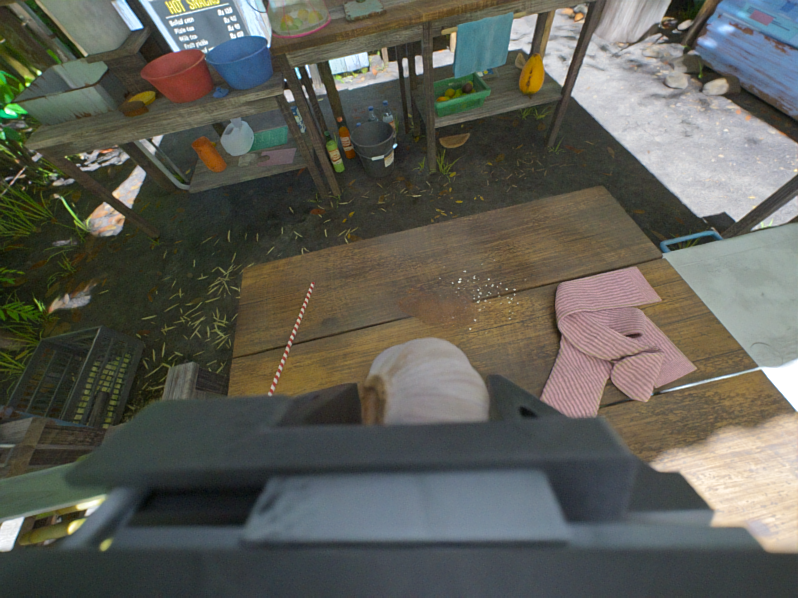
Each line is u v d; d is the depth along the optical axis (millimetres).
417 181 1980
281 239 1840
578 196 552
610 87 2300
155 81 1309
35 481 449
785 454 322
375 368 102
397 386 84
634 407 362
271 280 531
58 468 435
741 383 362
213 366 1439
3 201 2232
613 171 1822
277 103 1452
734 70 2116
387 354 106
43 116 1413
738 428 339
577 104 2232
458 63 1412
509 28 1329
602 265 470
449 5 1279
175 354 1498
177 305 1661
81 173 1565
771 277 637
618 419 357
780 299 610
